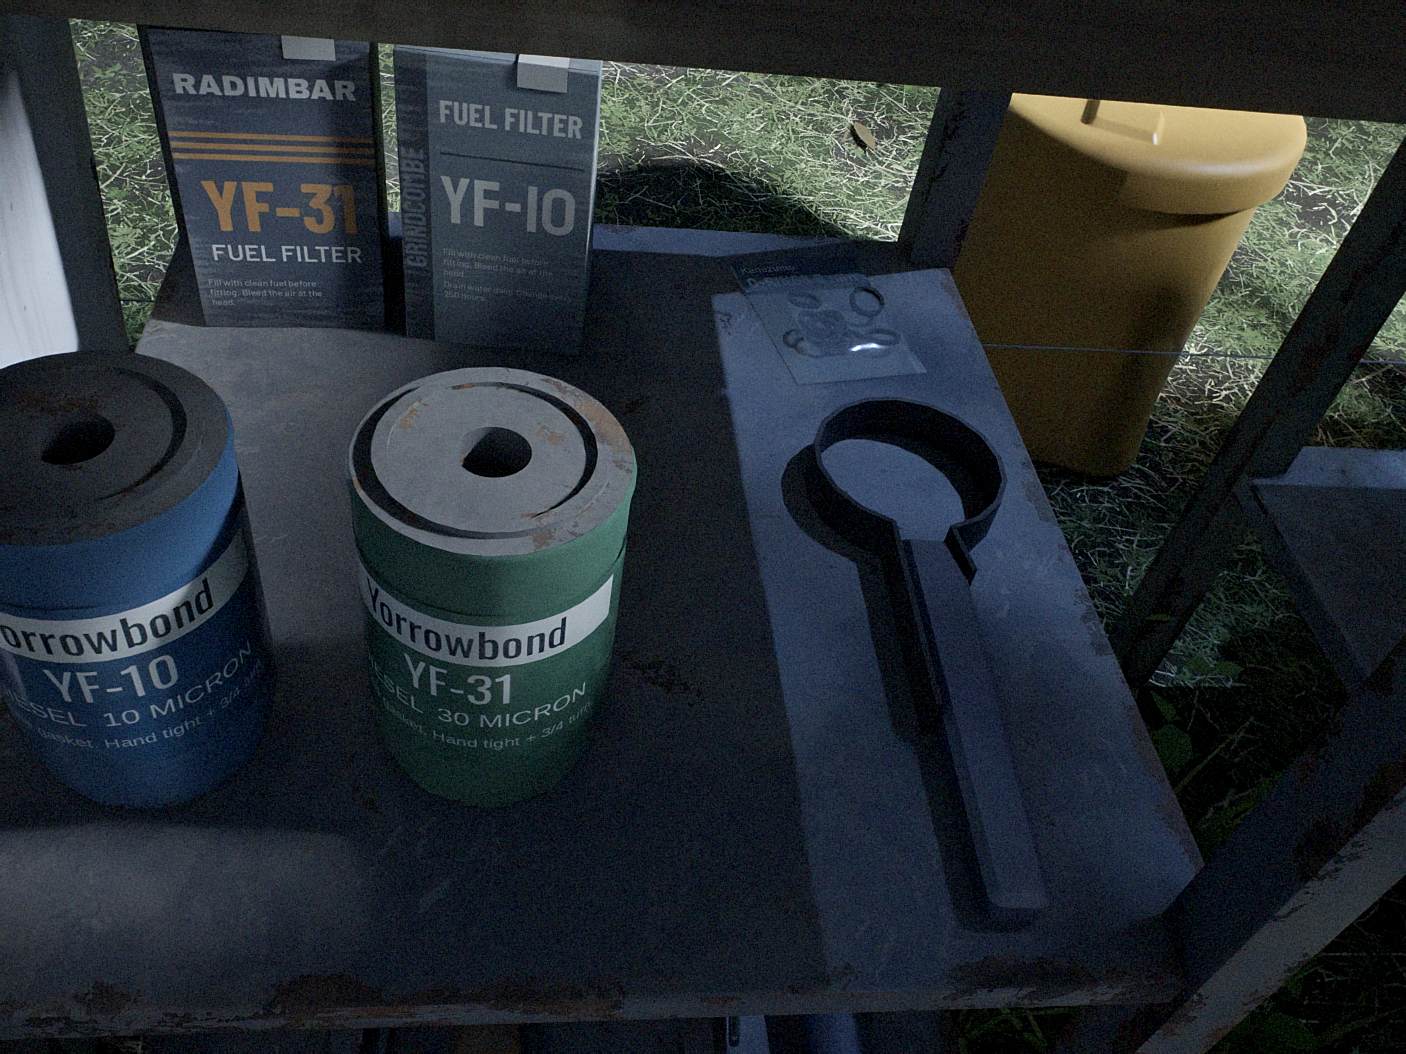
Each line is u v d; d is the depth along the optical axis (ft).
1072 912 1.558
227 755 1.459
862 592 1.920
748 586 1.901
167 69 1.854
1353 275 2.784
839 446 2.172
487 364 2.221
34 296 2.014
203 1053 2.302
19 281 1.943
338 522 1.895
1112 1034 1.686
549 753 1.457
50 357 1.300
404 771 1.591
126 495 1.156
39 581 1.143
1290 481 3.185
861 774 1.672
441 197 2.035
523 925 1.458
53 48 2.027
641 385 2.230
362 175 2.029
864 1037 2.337
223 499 1.243
